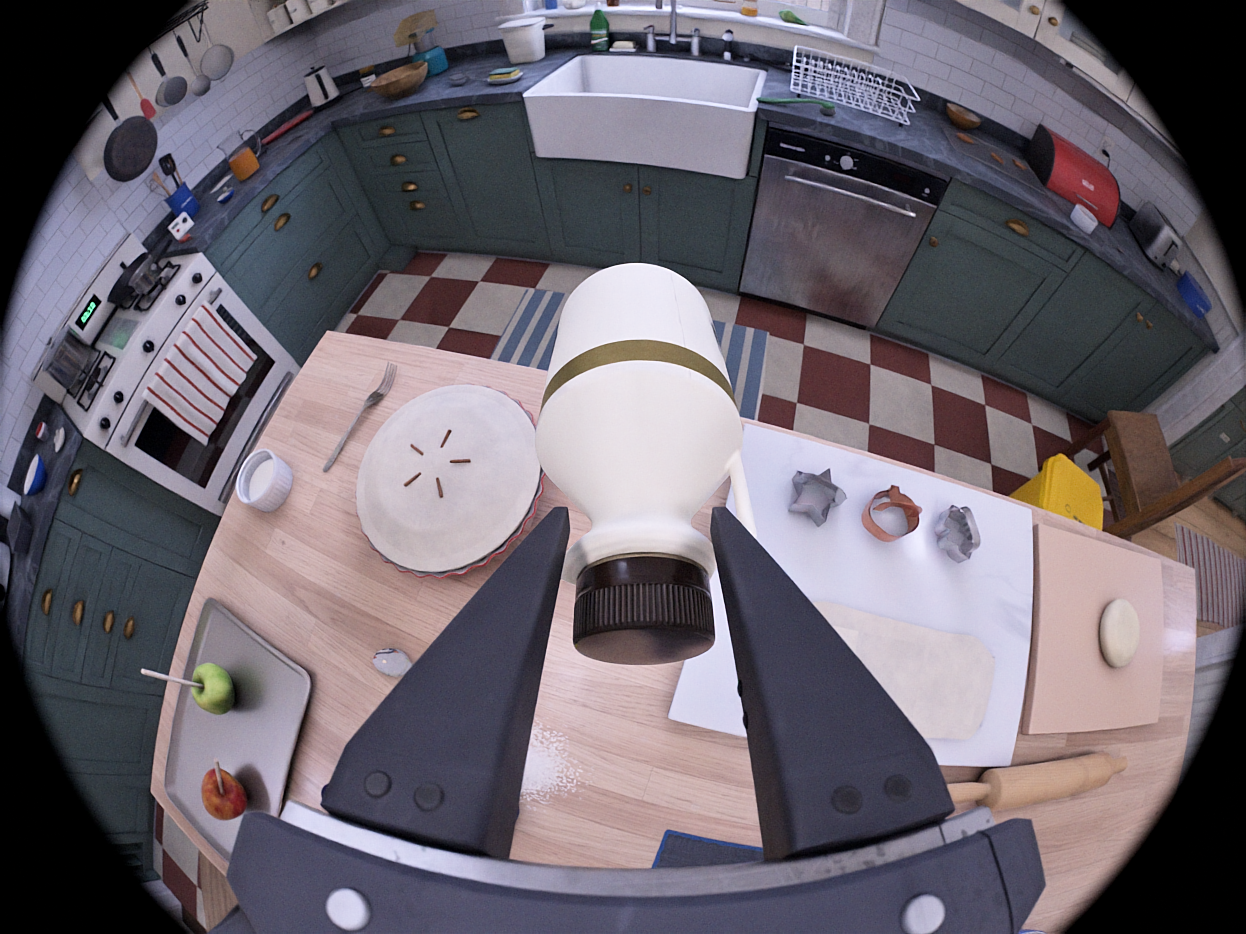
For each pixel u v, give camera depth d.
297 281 1.569
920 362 1.715
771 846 0.052
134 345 0.863
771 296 1.723
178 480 1.161
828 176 1.166
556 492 0.552
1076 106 0.749
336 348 0.683
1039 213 0.880
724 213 1.464
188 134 1.003
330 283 1.767
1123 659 0.346
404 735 0.060
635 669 0.462
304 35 1.246
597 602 0.118
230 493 1.441
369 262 1.959
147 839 0.791
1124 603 0.378
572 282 1.966
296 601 0.501
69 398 0.825
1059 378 1.403
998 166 0.936
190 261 1.002
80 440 0.725
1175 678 0.332
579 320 0.174
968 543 0.455
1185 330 0.781
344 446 0.597
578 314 0.179
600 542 0.125
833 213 1.281
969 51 0.852
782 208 1.341
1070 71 0.644
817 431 1.593
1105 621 0.385
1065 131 0.875
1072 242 0.902
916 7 0.805
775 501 0.513
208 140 1.125
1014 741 0.359
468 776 0.055
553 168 1.473
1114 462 1.028
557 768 0.417
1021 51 0.718
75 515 0.738
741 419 0.583
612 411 0.142
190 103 0.914
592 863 0.369
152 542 1.104
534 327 1.852
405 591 0.506
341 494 0.564
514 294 1.955
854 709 0.063
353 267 1.873
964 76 0.956
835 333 1.787
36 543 0.552
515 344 1.818
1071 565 0.443
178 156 1.016
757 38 1.189
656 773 0.412
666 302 0.172
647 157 1.284
